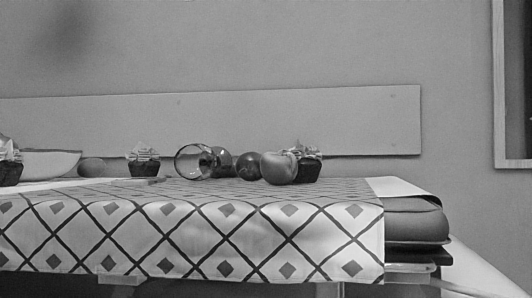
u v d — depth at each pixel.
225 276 0.549
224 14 1.273
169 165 1.300
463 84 1.165
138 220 0.577
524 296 0.594
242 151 1.251
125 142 1.310
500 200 1.149
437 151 1.176
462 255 0.828
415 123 1.173
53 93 1.363
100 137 1.324
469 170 1.162
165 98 1.290
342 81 1.217
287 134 1.230
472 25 1.162
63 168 1.034
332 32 1.222
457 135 1.167
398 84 1.193
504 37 1.133
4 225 0.608
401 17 1.192
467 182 1.163
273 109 1.237
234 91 1.256
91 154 1.329
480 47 1.158
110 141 1.318
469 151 1.162
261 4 1.255
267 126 1.240
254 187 0.798
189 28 1.291
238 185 0.853
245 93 1.250
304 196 0.624
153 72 1.309
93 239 0.586
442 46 1.174
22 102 1.367
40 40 1.371
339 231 0.527
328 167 1.223
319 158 0.896
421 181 1.182
